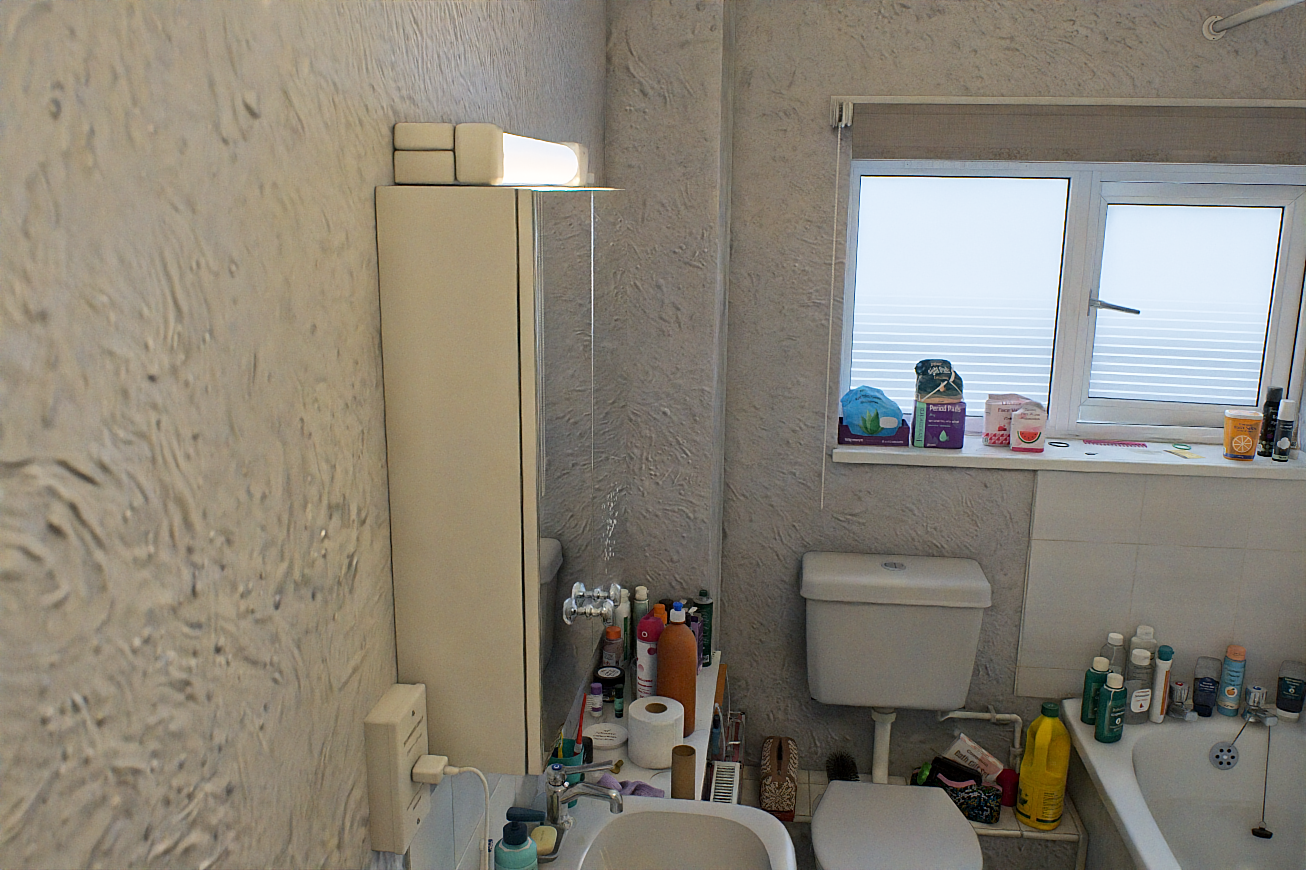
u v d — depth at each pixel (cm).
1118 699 241.3
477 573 107.5
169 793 69.1
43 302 55.5
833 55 241.0
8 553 53.6
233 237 74.7
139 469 64.6
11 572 53.8
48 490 56.4
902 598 246.8
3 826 53.8
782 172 248.0
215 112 71.6
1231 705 255.8
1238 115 228.1
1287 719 253.8
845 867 219.5
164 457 67.2
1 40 51.6
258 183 78.0
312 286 87.7
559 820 168.2
